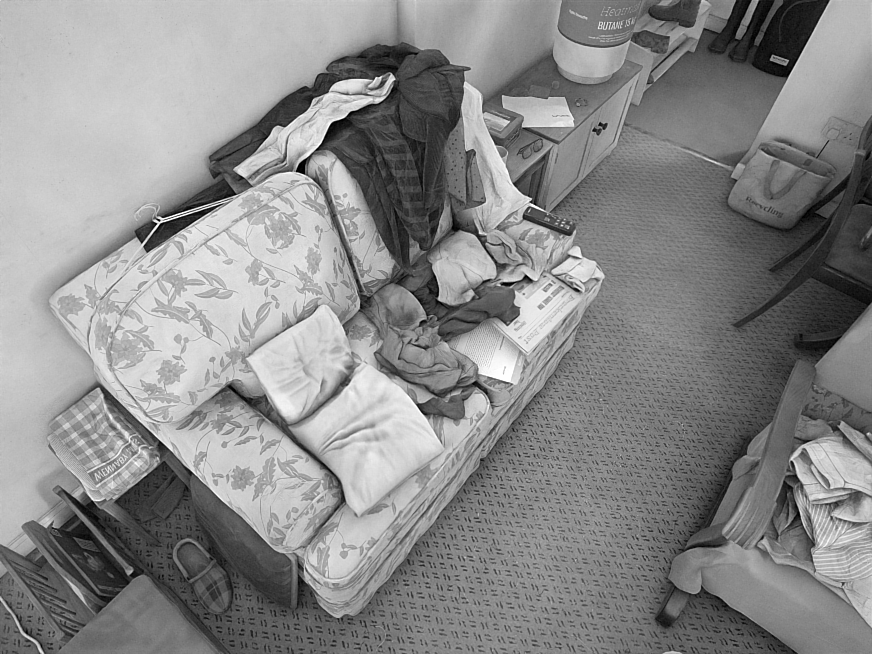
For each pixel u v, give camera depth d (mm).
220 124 1593
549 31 2660
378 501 1416
